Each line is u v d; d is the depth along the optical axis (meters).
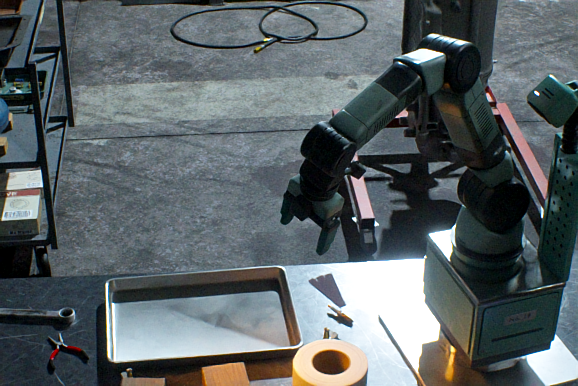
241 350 2.509
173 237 4.390
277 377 2.435
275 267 2.719
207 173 4.792
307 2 6.335
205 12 6.235
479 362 2.364
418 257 4.285
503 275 2.333
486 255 2.341
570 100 2.061
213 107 5.290
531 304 2.313
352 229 4.442
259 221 4.487
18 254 4.286
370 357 2.492
